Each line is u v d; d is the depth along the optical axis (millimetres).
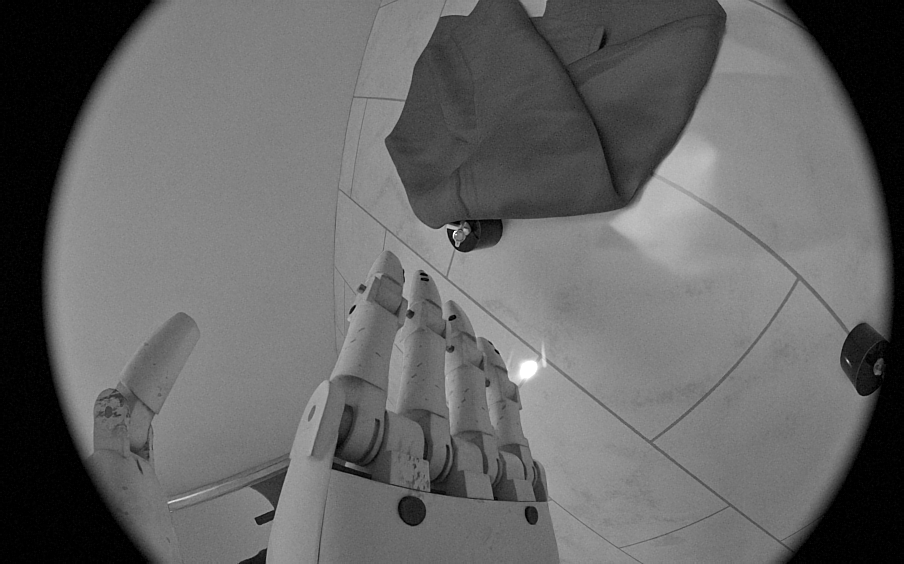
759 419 82
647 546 136
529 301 186
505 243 189
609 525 166
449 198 145
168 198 178
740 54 51
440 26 167
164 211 180
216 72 145
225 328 327
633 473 147
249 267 320
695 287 109
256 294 350
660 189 111
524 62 120
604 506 169
